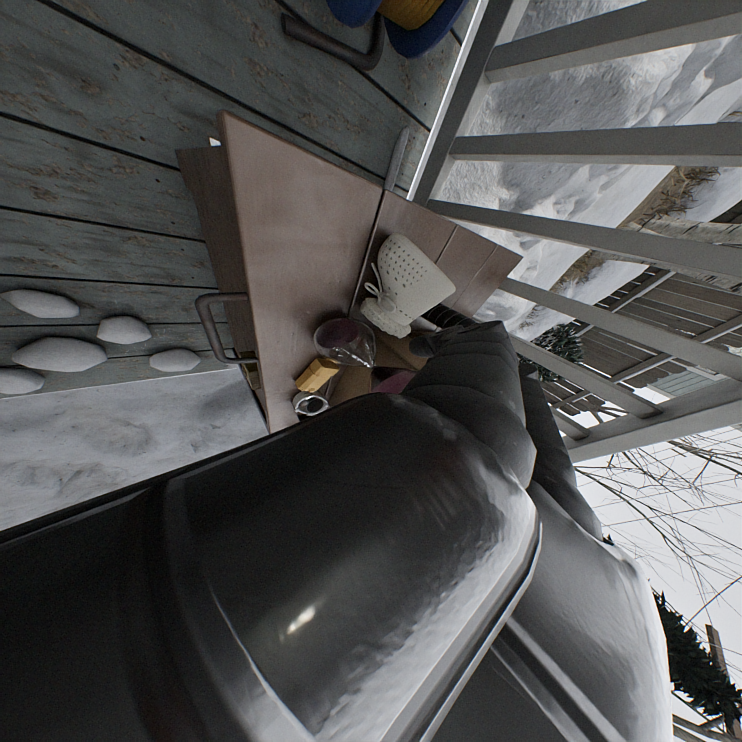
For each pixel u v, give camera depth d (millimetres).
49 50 259
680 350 300
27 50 254
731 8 216
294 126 404
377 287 254
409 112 472
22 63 258
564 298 378
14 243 357
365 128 456
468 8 392
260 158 123
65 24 253
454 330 56
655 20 247
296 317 230
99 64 279
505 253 330
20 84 266
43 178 324
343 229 179
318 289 215
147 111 321
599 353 3056
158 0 266
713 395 293
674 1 236
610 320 343
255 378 330
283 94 369
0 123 278
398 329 234
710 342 2349
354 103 418
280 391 333
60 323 469
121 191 368
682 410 303
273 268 177
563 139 326
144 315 536
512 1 325
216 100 342
